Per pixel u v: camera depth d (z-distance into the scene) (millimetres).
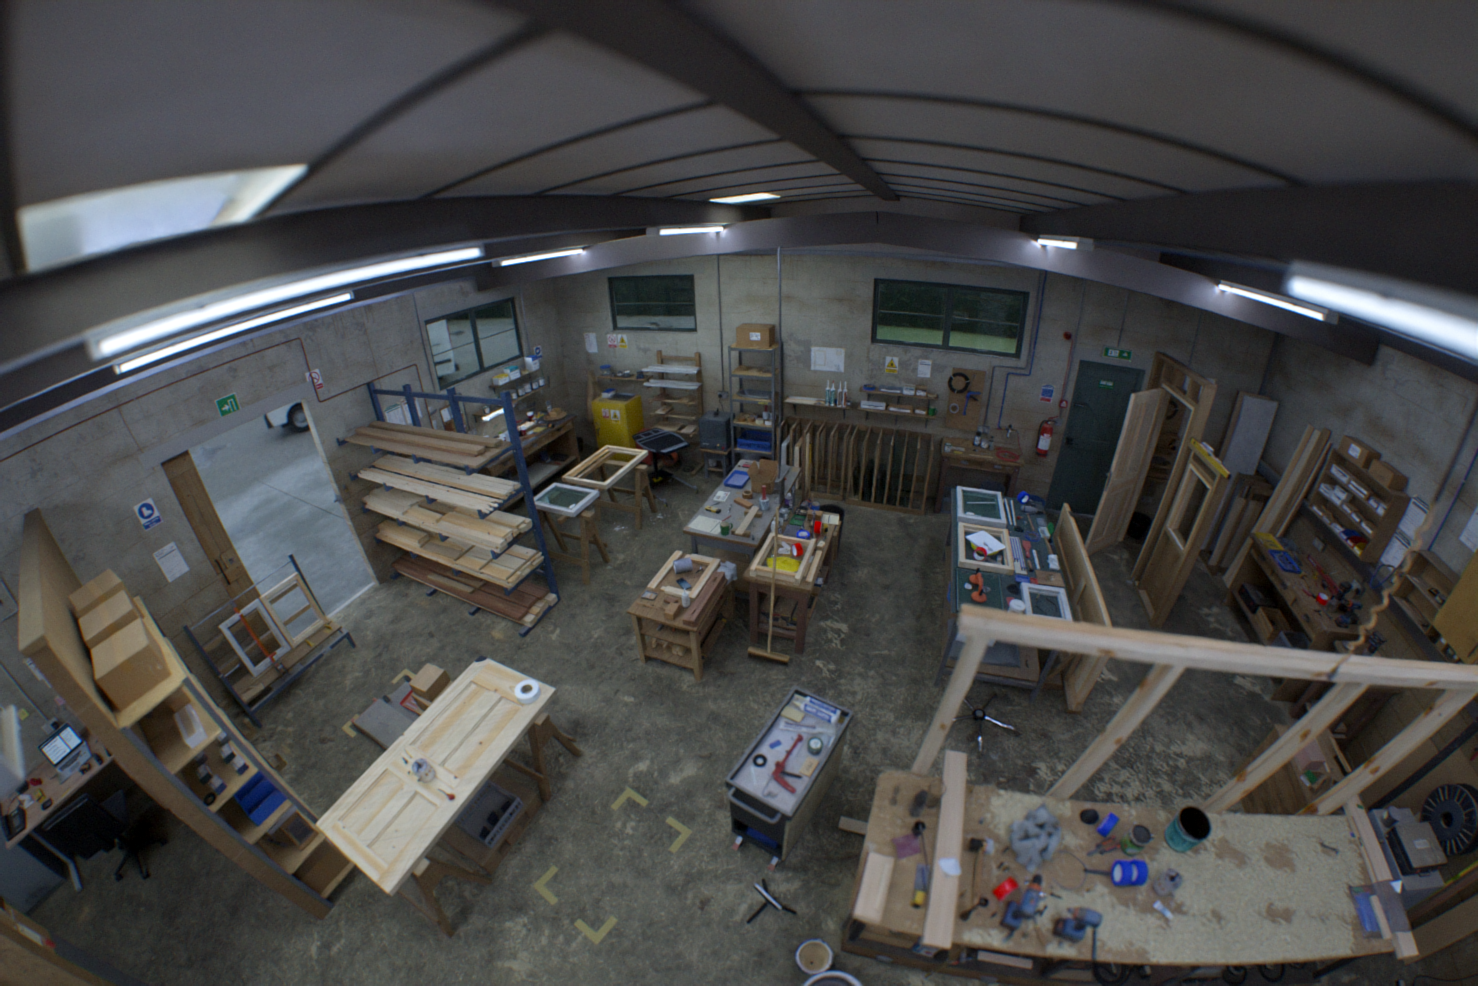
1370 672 1012
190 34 292
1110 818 1735
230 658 3334
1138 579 4497
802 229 4094
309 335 3862
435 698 3008
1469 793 923
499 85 819
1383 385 2383
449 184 1598
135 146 433
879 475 6134
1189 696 3183
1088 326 4761
